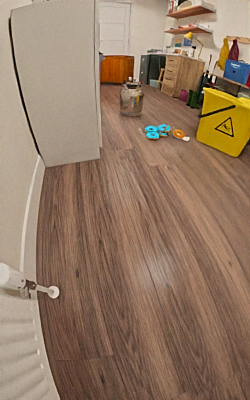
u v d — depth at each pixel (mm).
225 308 384
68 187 743
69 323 354
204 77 1745
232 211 684
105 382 223
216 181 830
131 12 1855
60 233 573
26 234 466
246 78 1110
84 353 290
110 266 502
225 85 1628
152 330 355
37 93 526
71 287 438
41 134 681
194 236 591
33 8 234
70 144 780
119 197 716
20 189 508
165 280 472
